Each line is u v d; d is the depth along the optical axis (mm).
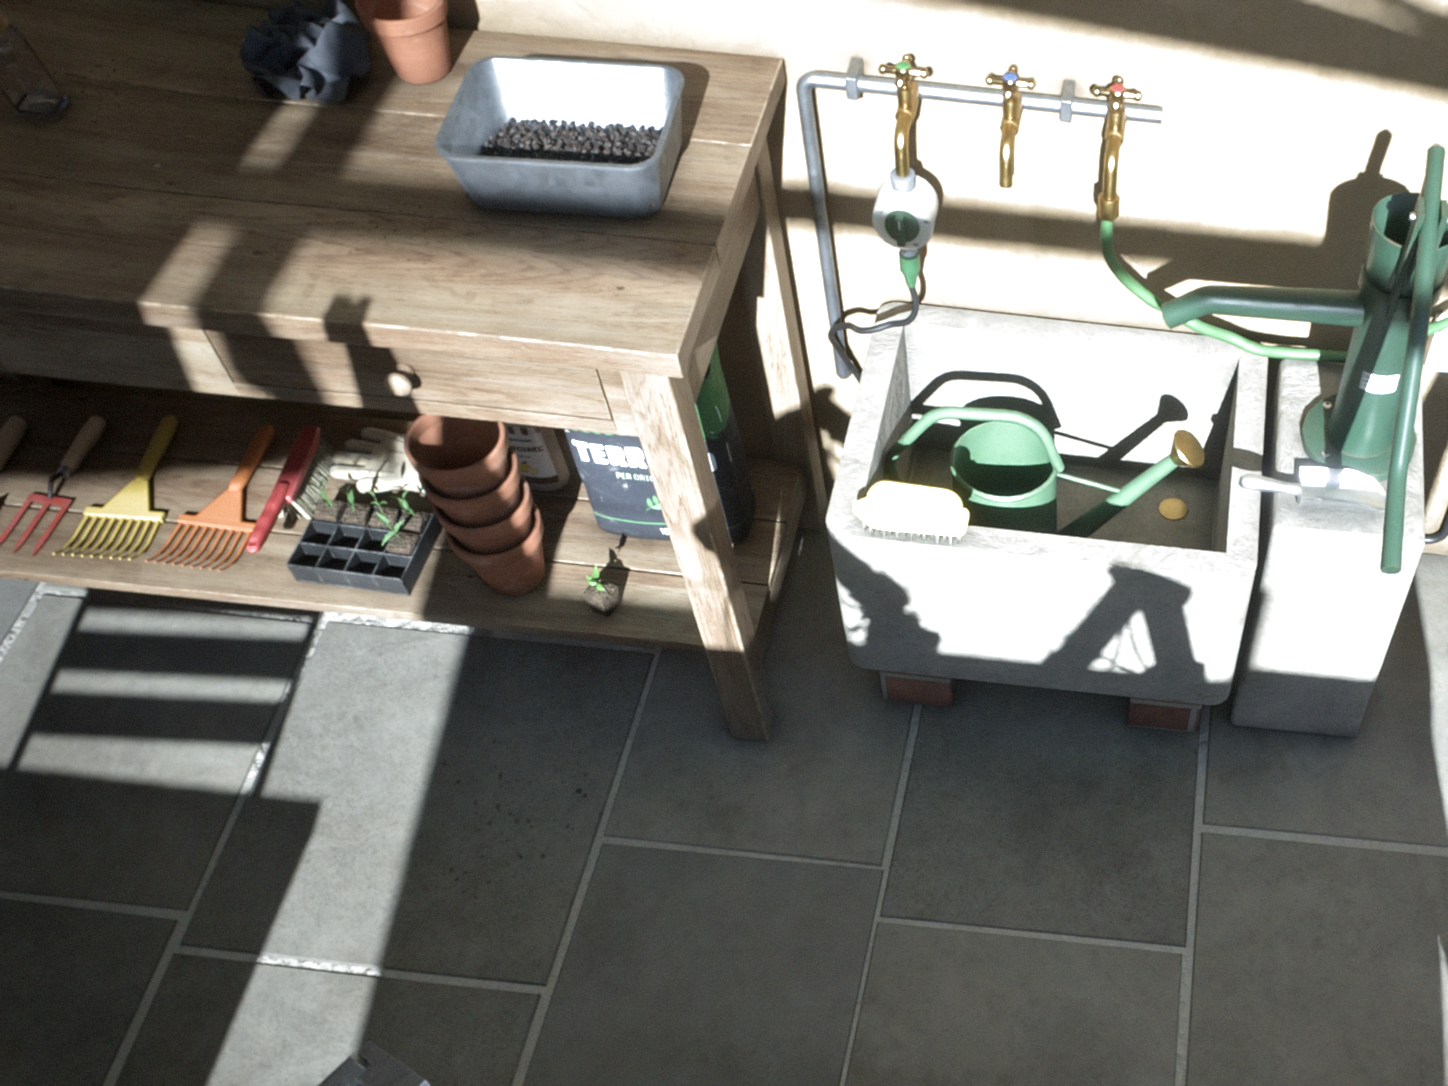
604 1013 2166
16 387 2519
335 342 1718
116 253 1729
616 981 2193
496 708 2435
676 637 2321
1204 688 2307
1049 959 2251
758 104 1944
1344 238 2178
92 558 2336
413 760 2373
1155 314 2324
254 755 2361
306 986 2160
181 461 2453
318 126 1874
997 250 2249
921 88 1987
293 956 2184
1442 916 2330
